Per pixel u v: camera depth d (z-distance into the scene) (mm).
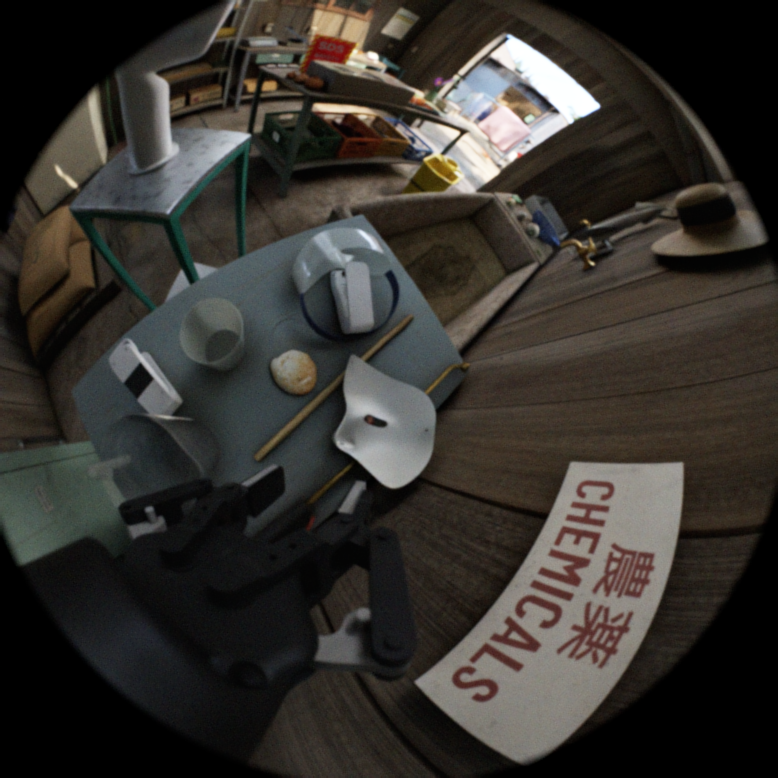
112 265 299
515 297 881
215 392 257
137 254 709
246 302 288
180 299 239
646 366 150
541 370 312
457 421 361
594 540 80
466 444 294
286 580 52
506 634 65
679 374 105
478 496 201
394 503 276
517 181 1873
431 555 173
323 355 334
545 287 712
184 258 333
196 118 756
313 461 306
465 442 295
